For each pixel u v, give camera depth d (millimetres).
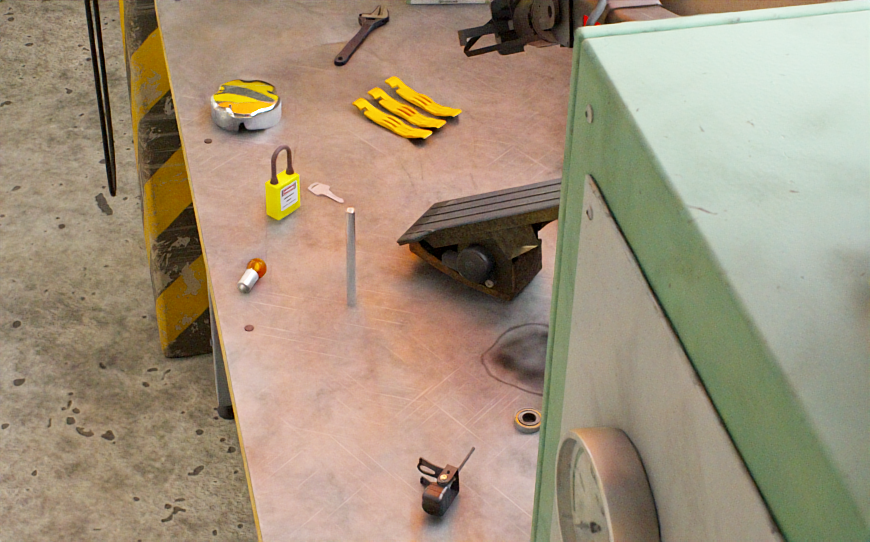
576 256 903
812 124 785
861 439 614
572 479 884
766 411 659
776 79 817
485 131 2046
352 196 1930
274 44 2202
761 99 802
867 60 833
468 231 1751
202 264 2779
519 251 1727
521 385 1676
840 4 879
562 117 2075
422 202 1924
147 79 2533
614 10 1449
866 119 789
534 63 2178
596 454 815
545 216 1678
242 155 1993
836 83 815
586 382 900
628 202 801
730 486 699
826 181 747
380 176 1964
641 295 786
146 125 2584
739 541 697
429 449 1600
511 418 1637
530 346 1724
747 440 684
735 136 775
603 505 830
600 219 836
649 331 781
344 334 1733
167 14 2260
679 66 824
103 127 2730
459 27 2249
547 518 1043
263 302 1772
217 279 1802
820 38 850
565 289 934
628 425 833
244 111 2018
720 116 789
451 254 1784
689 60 829
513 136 2038
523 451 1600
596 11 1451
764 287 685
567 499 893
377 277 1810
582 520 874
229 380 1695
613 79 813
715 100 800
